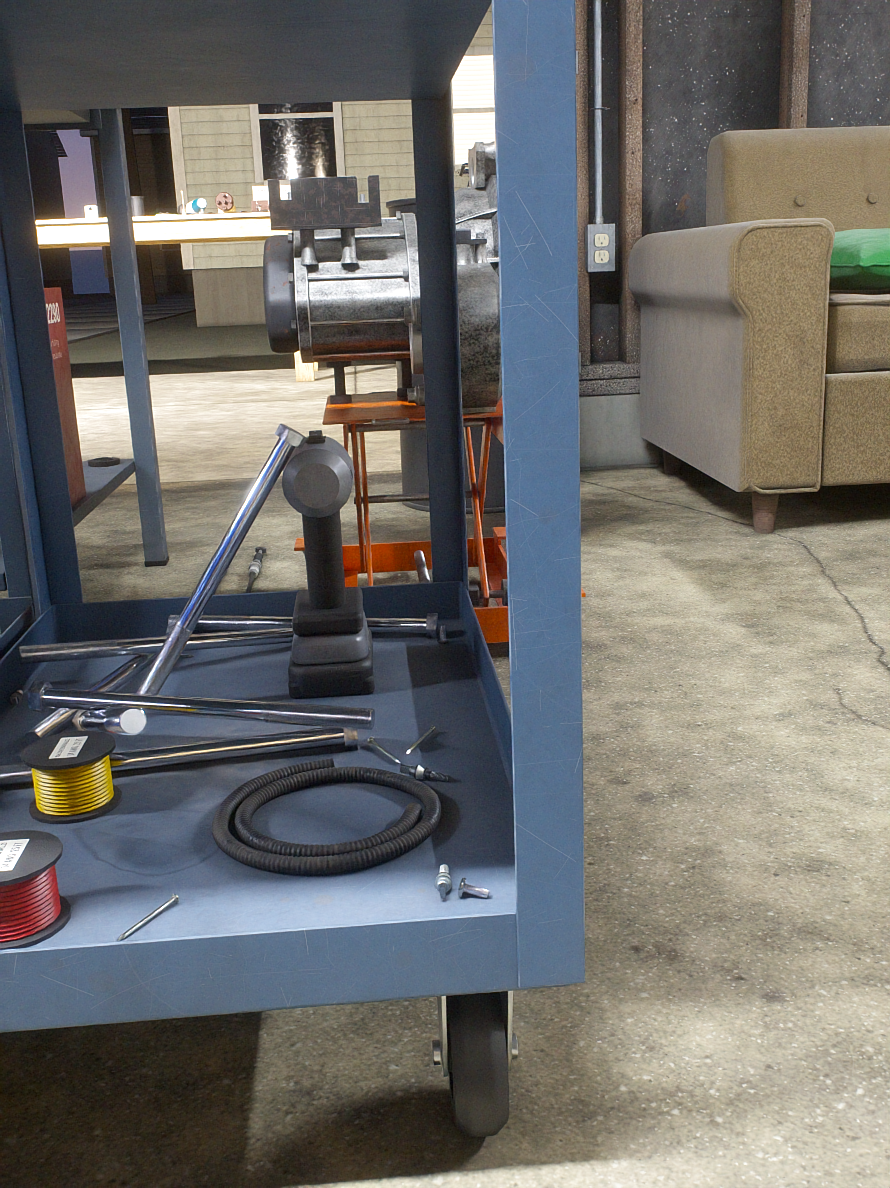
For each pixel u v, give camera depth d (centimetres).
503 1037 70.1
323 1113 76.0
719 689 147.6
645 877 103.5
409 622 126.1
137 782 93.2
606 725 137.6
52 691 99.0
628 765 126.5
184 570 218.0
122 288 208.5
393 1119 75.2
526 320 55.4
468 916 63.6
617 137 293.6
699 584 195.2
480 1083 68.9
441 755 96.0
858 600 182.8
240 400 508.4
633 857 107.0
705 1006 85.3
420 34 84.8
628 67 281.5
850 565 203.3
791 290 212.2
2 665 109.6
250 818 84.6
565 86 52.9
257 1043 83.2
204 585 105.0
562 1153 71.8
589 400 301.2
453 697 108.9
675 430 265.0
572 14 52.1
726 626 172.5
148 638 118.0
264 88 106.7
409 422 166.9
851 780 120.8
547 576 58.7
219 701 97.2
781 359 215.3
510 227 54.3
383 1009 86.5
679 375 259.1
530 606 59.1
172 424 434.8
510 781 90.5
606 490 278.0
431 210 120.7
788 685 148.0
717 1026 83.1
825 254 211.2
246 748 95.7
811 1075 77.8
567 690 60.4
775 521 238.9
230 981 63.4
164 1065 81.3
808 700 142.8
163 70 95.4
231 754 95.6
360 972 63.9
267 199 620.7
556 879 63.2
